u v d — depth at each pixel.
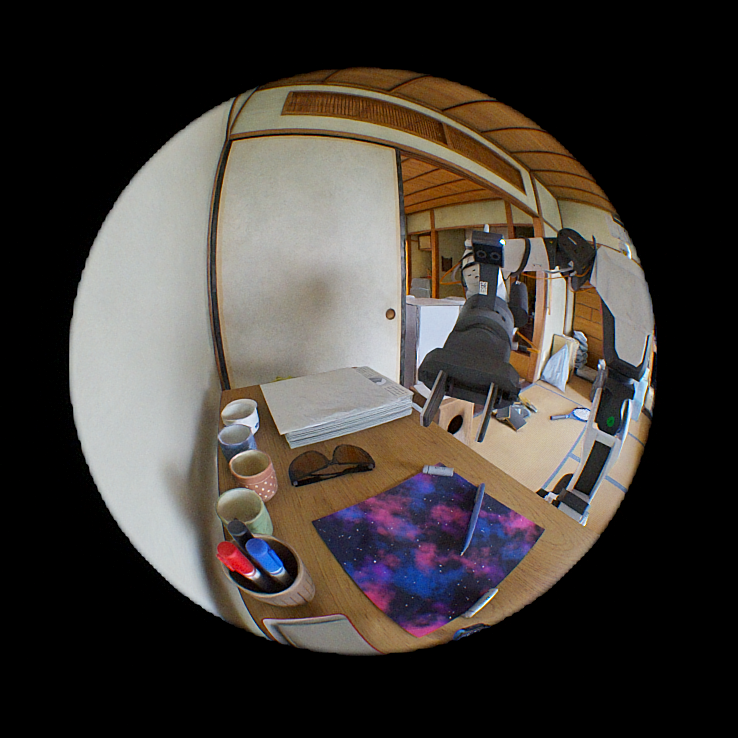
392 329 1.387
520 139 0.989
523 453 1.409
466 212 3.791
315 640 0.098
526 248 0.467
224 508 0.260
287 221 0.978
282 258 1.027
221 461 0.427
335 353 1.280
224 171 0.734
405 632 0.118
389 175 1.094
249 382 1.122
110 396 0.131
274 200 0.913
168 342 0.367
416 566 0.232
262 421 0.584
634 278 0.189
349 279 1.197
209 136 0.332
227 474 0.394
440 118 1.038
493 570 0.192
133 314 0.207
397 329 1.401
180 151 0.189
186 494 0.273
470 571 0.204
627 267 0.206
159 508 0.161
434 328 1.796
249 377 1.116
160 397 0.289
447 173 2.508
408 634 0.113
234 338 1.035
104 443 0.095
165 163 0.155
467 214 3.788
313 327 1.191
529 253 0.471
